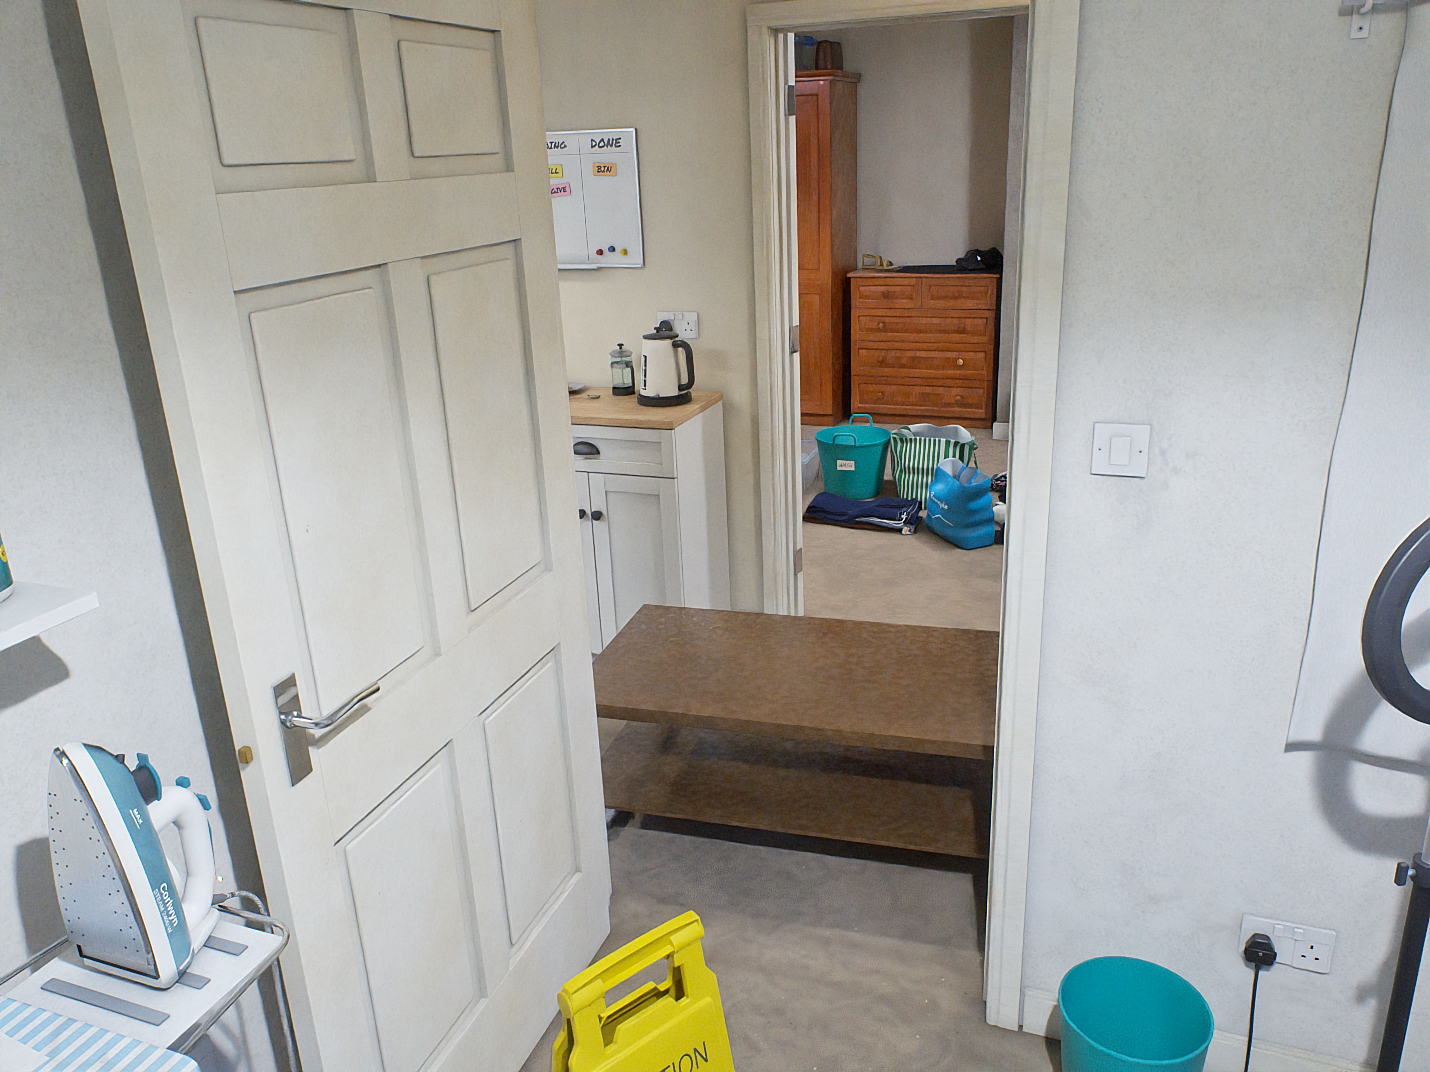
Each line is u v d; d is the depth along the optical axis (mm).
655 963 2443
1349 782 1840
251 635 1389
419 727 1752
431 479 1732
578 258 3800
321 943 1564
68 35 1303
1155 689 1909
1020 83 5839
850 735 2489
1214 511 1779
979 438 6509
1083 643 1929
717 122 3483
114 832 1134
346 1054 1637
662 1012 1597
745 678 2748
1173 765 1941
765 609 3965
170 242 1227
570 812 2321
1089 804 2024
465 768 1891
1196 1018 1920
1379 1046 1971
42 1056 1088
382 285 1604
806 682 2714
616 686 2735
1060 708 1984
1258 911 1971
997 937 2166
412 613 1721
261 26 1339
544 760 2175
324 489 1507
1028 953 2173
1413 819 1822
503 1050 2094
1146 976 1999
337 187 1478
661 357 3539
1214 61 1582
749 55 3362
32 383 1297
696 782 2828
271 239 1372
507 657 1997
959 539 4777
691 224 3622
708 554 3766
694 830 2910
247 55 1321
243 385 1345
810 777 2828
